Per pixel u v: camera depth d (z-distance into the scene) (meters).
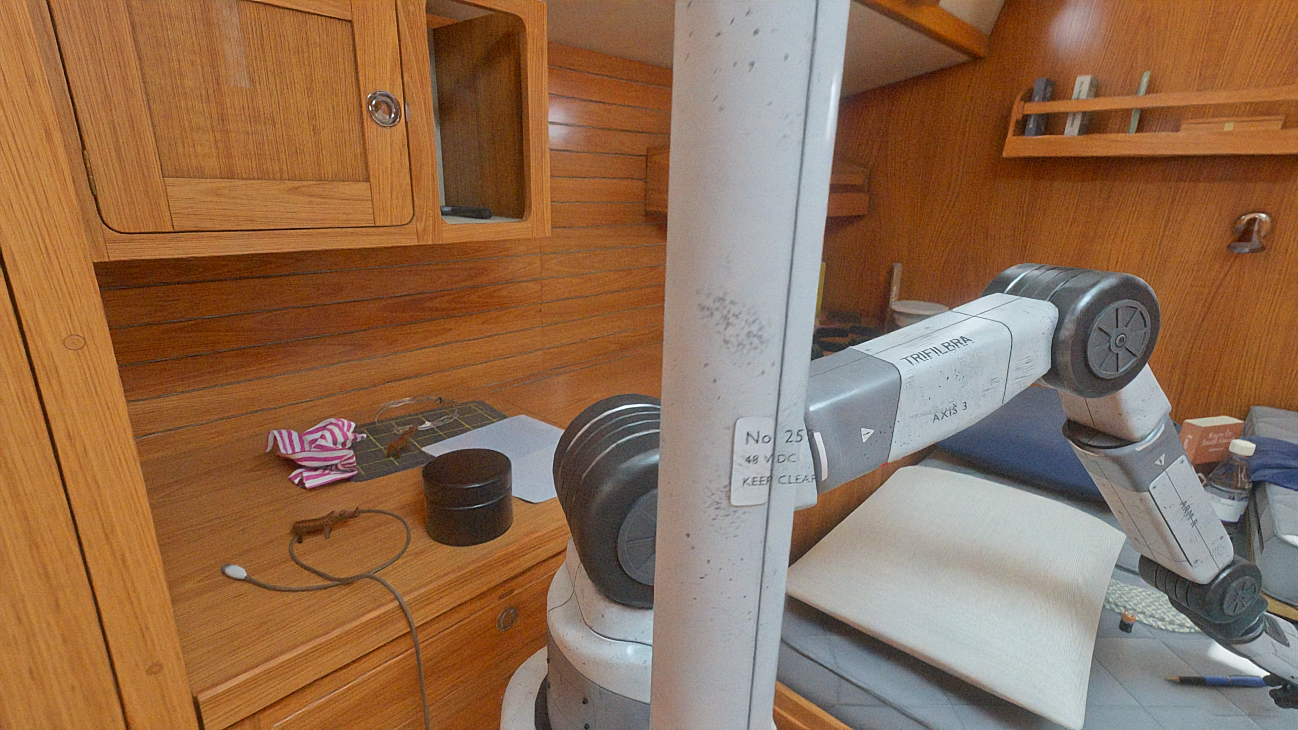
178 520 0.797
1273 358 1.545
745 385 0.197
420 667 0.641
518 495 0.874
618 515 0.378
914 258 2.072
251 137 0.700
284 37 0.703
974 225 1.931
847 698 0.828
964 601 0.789
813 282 0.199
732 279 0.188
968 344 0.457
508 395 1.333
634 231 1.625
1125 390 0.518
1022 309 0.482
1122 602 0.964
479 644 0.734
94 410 0.416
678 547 0.223
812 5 0.168
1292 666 0.690
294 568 0.707
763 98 0.172
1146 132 1.621
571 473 0.420
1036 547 0.882
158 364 0.943
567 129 1.398
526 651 0.796
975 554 0.861
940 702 0.784
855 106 2.109
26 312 0.383
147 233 0.654
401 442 0.981
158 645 0.474
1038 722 0.759
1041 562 0.854
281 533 0.773
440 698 0.708
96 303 0.405
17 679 0.419
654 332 1.774
